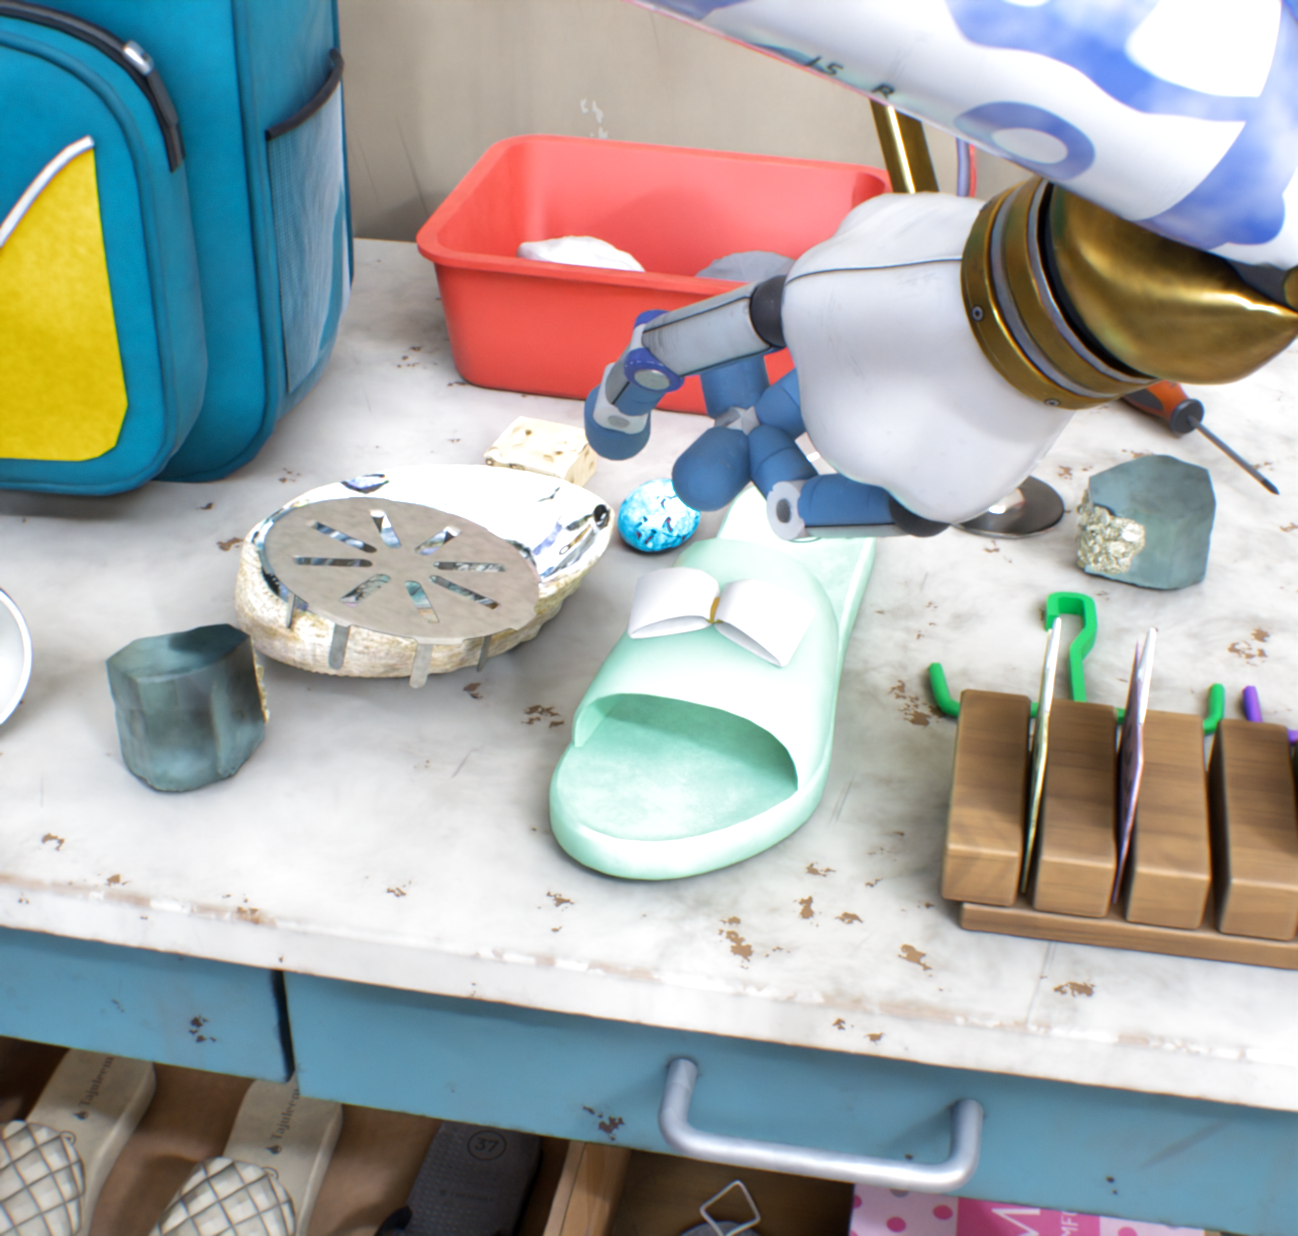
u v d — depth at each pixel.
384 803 0.737
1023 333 0.500
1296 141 0.408
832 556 0.842
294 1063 0.787
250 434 0.907
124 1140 1.262
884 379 0.527
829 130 1.112
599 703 0.749
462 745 0.766
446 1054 0.748
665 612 0.724
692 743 0.747
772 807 0.710
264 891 0.698
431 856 0.713
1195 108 0.400
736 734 0.751
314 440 0.957
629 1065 0.733
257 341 0.881
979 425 0.529
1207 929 0.665
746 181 1.052
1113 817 0.676
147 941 0.703
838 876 0.705
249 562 0.801
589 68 1.119
